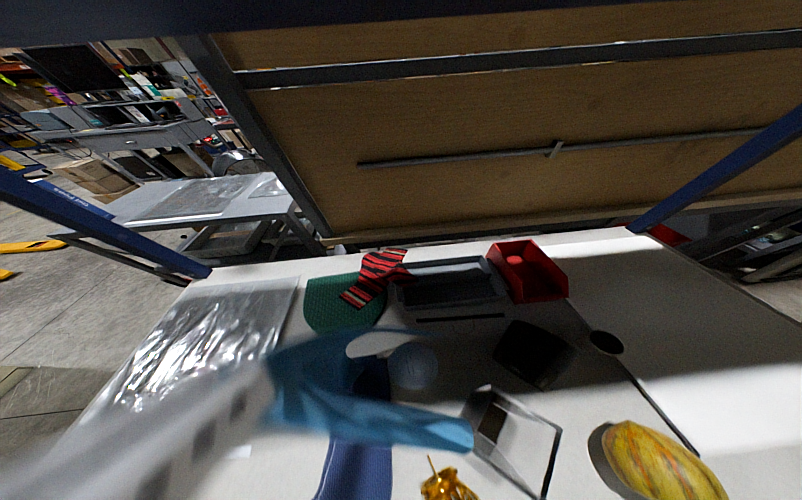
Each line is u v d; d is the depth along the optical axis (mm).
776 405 286
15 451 928
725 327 368
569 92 380
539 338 325
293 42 288
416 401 322
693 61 358
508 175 536
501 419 298
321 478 264
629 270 476
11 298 1634
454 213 646
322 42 291
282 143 406
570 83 367
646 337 363
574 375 336
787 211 1125
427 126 406
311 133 395
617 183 605
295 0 114
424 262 510
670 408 290
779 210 1105
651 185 628
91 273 1803
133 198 754
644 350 348
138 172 2475
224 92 311
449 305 431
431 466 269
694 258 1308
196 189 783
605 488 247
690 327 372
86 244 666
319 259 581
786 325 365
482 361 360
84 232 363
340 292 479
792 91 421
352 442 278
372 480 251
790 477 246
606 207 692
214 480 271
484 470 264
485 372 347
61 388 1115
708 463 257
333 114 371
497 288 452
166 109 1879
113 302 1543
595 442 277
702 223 1348
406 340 395
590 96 389
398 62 325
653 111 427
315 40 288
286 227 665
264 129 373
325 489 250
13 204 301
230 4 113
